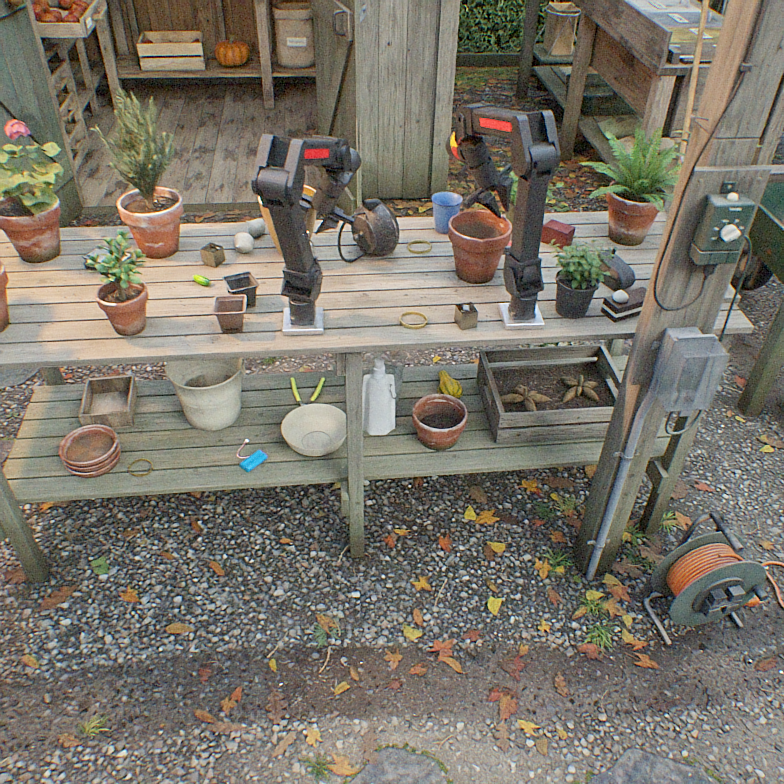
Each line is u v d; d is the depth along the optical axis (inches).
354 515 80.97
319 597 81.92
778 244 104.92
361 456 75.19
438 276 74.30
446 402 84.63
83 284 71.51
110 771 67.25
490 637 78.59
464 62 225.73
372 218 73.10
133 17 195.71
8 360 62.24
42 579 81.82
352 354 66.64
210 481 78.62
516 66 228.25
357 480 77.42
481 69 225.29
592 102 170.53
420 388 91.27
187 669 74.95
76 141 160.50
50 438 82.91
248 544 87.14
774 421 106.17
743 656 77.68
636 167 76.35
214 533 88.30
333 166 62.90
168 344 64.52
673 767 68.63
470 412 88.46
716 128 51.81
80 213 148.74
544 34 228.27
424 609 80.88
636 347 66.92
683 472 98.04
